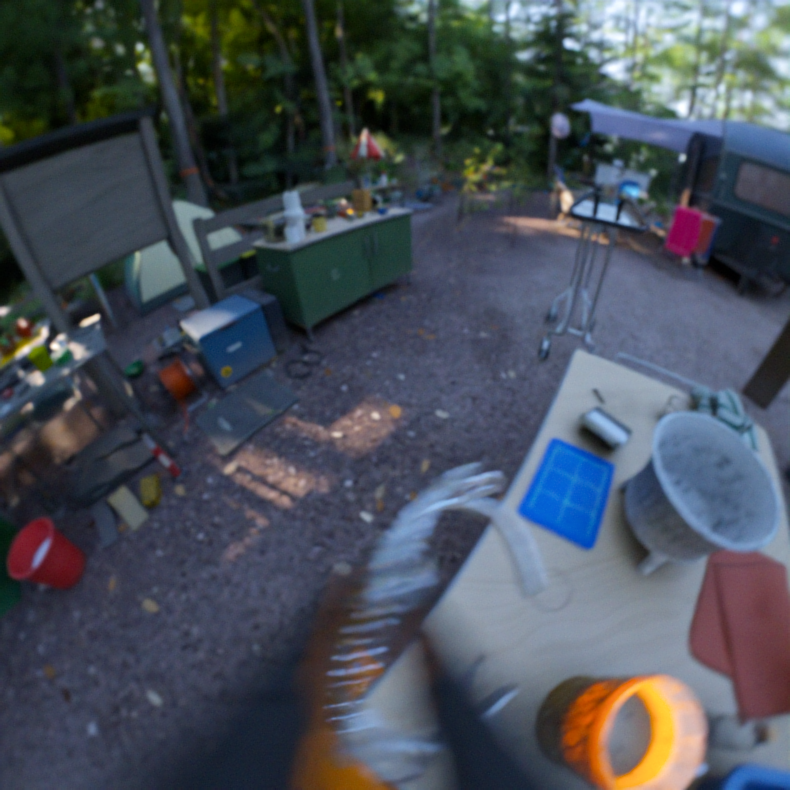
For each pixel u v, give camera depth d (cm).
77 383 146.4
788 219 197.4
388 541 9.5
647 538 29.5
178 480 123.2
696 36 339.9
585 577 32.1
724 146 217.6
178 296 318.5
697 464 32.9
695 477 33.5
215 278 180.9
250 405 160.9
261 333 181.3
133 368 198.7
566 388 61.1
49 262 100.4
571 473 45.0
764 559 25.0
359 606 7.3
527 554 13.3
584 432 51.5
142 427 104.1
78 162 92.0
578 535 36.8
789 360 104.8
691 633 22.2
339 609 6.2
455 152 1129.4
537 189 983.1
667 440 33.6
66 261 107.9
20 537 68.9
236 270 206.0
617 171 755.0
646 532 29.6
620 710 15.2
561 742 14.9
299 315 197.2
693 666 19.1
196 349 167.1
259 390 170.4
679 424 32.6
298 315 198.1
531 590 12.6
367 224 202.7
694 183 353.6
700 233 267.7
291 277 178.6
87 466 116.7
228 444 140.1
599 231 170.0
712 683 16.5
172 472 121.0
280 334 193.6
